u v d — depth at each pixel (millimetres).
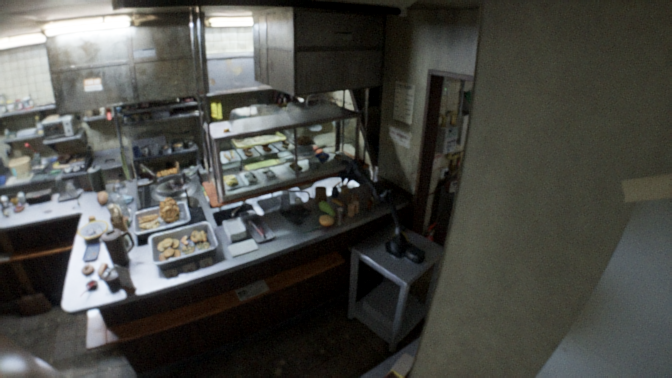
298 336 2135
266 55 2336
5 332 1587
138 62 1987
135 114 2955
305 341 2093
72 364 1563
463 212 271
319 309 2342
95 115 3213
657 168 133
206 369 1788
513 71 211
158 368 1646
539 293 209
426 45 1979
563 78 179
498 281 244
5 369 1038
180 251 1699
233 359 1896
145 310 1514
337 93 4234
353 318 2314
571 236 186
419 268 1850
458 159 2889
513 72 211
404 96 2236
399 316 1833
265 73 2424
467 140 257
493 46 221
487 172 244
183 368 1759
